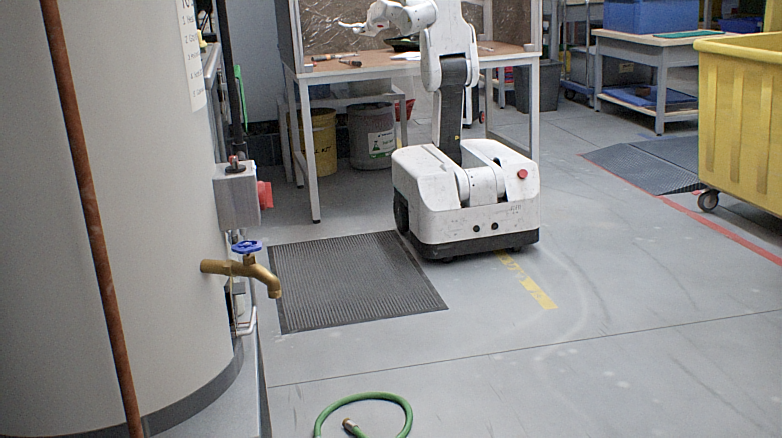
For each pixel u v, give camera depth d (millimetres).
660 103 4831
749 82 2984
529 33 3759
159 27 1230
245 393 1465
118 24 1161
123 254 1241
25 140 1129
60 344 1237
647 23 5034
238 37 4562
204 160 1383
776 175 2916
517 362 2291
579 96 6439
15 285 1195
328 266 3105
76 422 1286
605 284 2786
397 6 3066
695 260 2946
